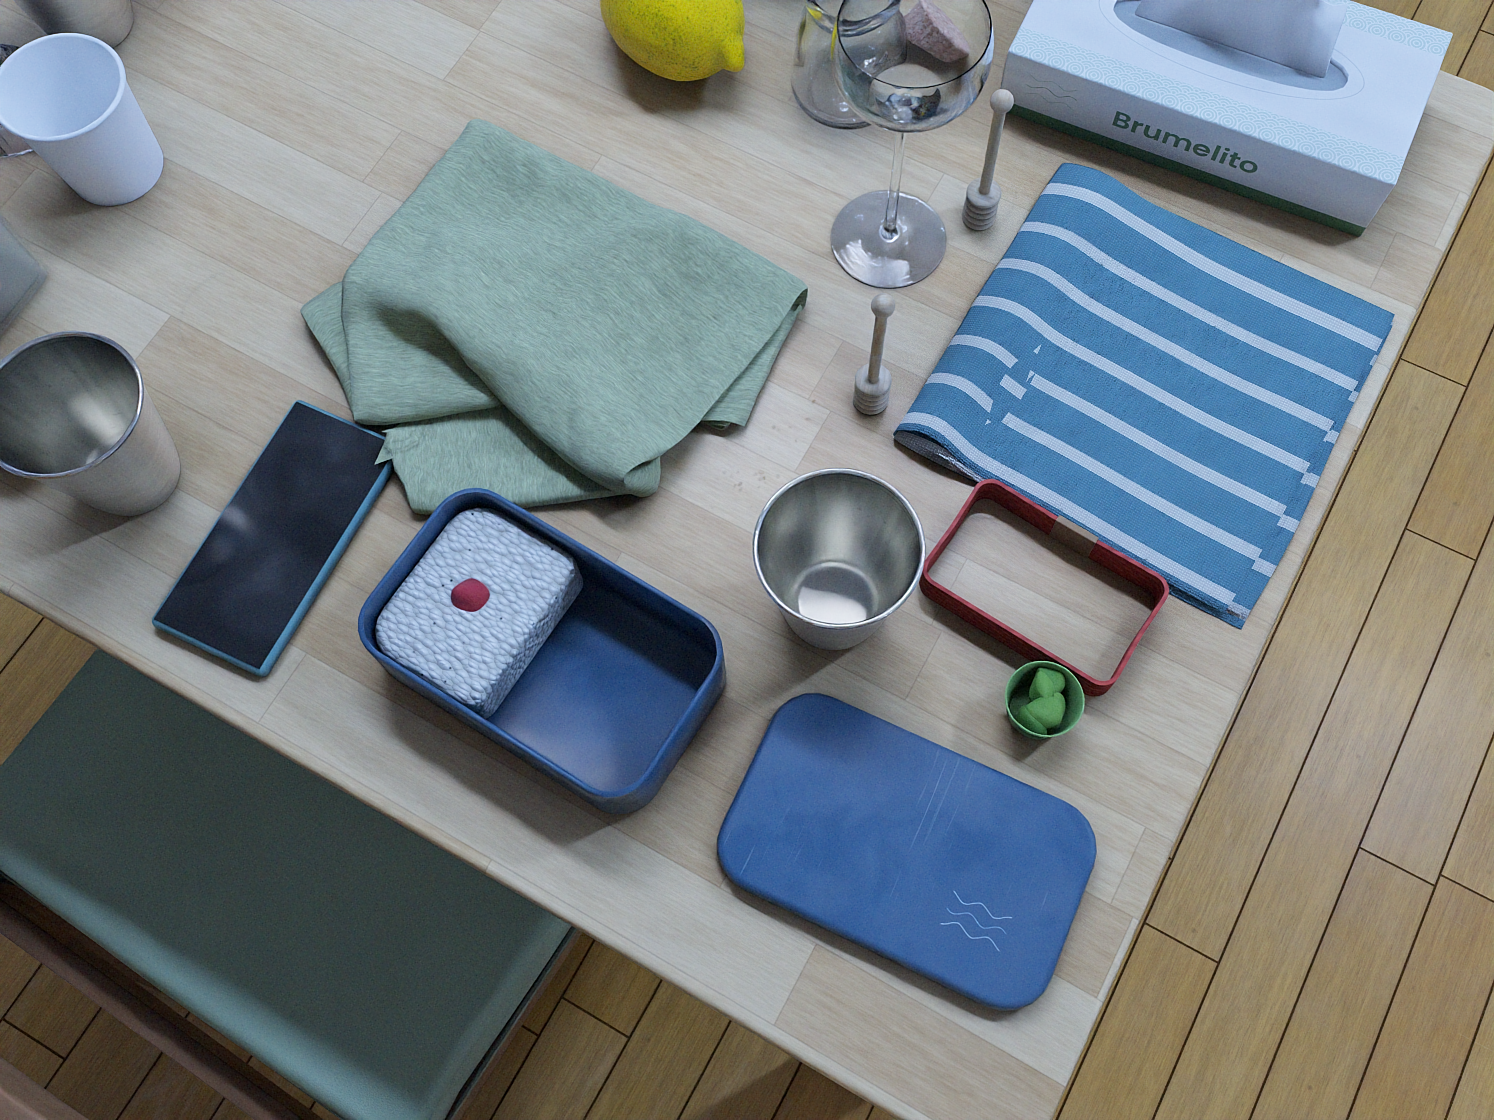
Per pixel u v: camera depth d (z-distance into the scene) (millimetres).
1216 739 731
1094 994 687
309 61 900
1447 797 1413
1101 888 704
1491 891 1380
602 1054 1343
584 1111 1325
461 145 851
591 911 706
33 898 1084
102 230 858
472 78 893
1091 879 706
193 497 793
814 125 874
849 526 731
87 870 966
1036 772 726
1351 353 803
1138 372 803
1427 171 852
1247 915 1376
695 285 823
